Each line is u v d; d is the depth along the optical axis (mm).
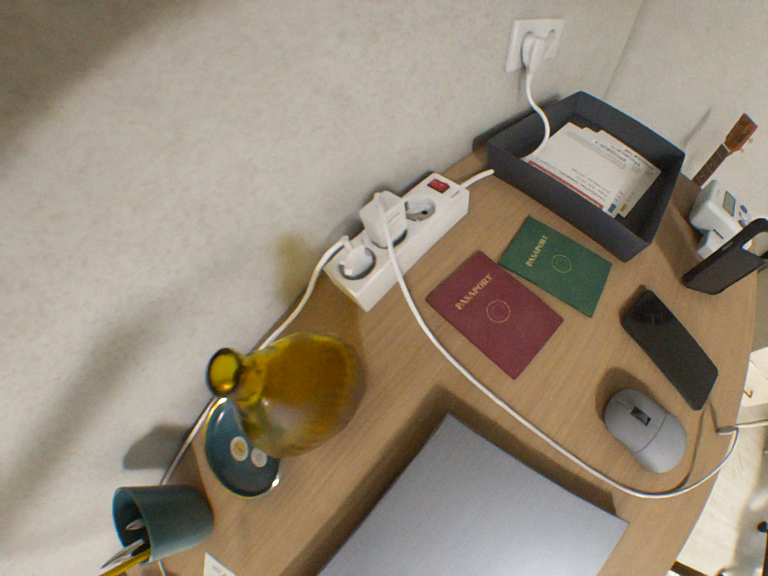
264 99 126
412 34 174
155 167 87
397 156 282
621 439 231
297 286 276
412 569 169
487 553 180
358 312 282
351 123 203
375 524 184
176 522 116
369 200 294
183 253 137
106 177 57
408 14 154
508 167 342
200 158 113
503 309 291
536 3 236
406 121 254
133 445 128
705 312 317
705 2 308
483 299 294
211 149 116
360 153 236
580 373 274
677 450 211
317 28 114
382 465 225
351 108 191
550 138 415
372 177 273
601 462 237
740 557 636
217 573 138
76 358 65
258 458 206
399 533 183
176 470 181
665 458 209
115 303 94
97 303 78
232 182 146
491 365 271
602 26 408
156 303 130
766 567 485
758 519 718
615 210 366
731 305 328
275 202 191
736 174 679
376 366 262
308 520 193
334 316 278
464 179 370
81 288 63
